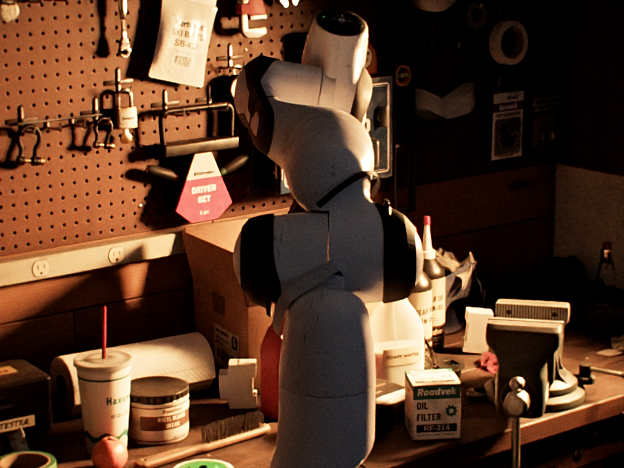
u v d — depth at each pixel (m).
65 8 2.877
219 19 3.088
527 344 2.664
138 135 3.021
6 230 2.884
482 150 3.591
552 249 3.796
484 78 3.555
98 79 2.945
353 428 1.783
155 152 3.051
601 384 2.981
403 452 2.647
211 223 3.164
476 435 2.722
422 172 3.490
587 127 3.625
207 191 3.082
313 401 1.768
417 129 3.458
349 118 1.949
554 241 3.797
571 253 3.759
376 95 3.243
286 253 1.813
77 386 2.778
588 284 3.683
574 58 3.625
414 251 1.828
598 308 3.428
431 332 3.103
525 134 3.668
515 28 3.514
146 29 2.990
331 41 2.173
